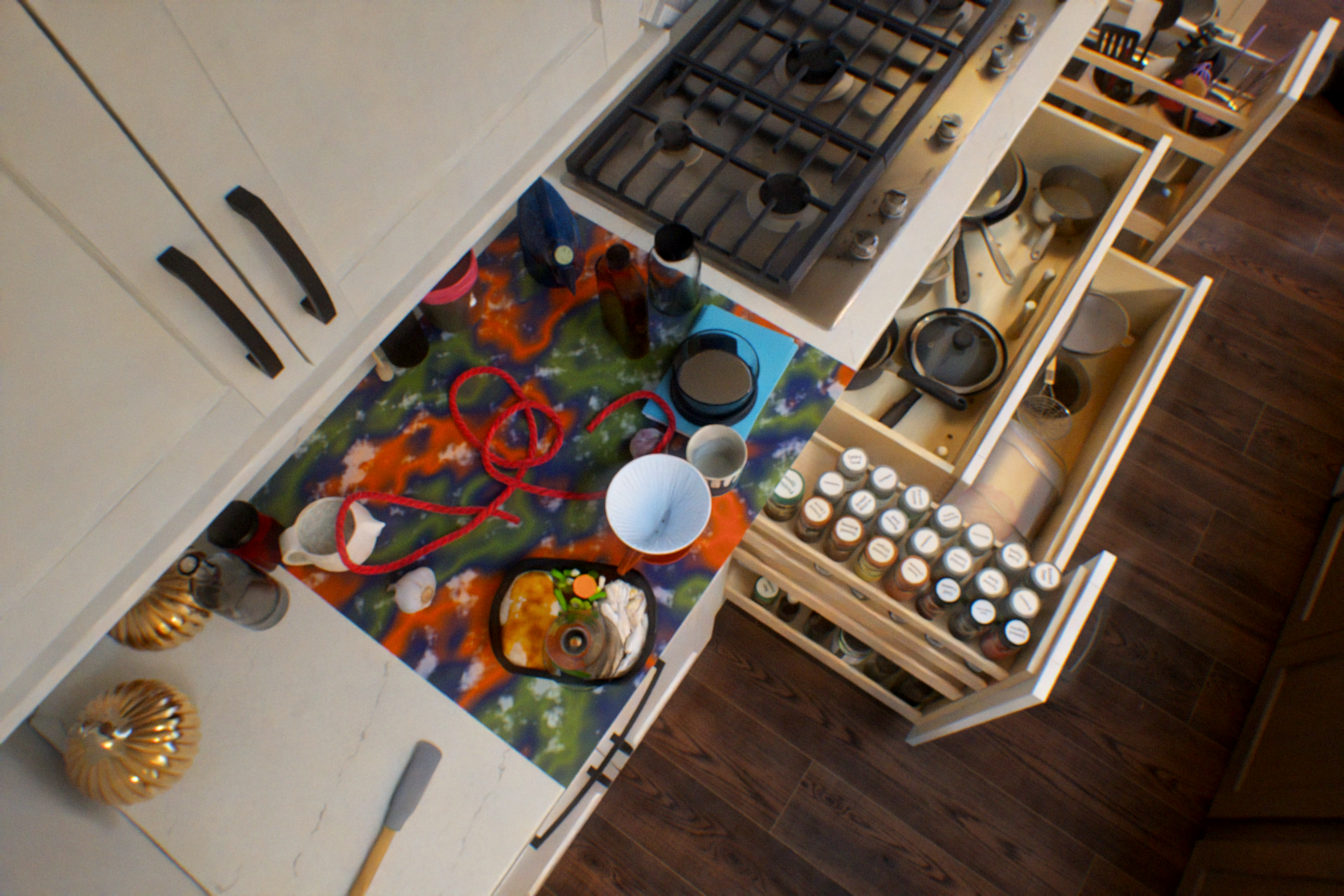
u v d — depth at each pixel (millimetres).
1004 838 1853
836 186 1432
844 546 1282
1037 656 1198
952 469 1491
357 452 1255
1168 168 1911
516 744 1085
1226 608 2049
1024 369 1561
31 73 431
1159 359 1886
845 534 1277
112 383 584
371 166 685
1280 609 2045
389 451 1255
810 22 1537
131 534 664
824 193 1426
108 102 471
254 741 1092
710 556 1181
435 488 1230
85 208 492
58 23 429
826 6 1563
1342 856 1330
